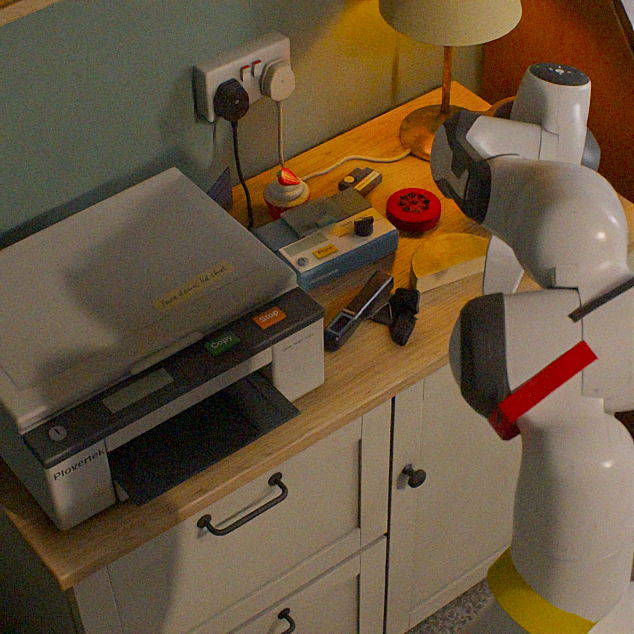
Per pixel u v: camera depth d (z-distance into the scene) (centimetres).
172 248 180.4
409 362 188.4
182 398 168.1
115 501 172.7
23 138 186.4
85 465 163.6
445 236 201.9
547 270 122.7
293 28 206.3
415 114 224.3
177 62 195.9
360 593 216.3
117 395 165.5
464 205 140.1
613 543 118.5
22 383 164.3
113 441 164.5
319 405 183.4
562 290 121.3
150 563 175.3
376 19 216.3
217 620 193.9
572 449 115.3
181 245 180.8
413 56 227.0
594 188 125.2
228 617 195.3
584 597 121.7
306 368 180.4
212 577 187.6
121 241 181.6
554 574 120.6
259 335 172.1
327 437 184.1
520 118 159.9
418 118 223.3
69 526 168.4
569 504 115.8
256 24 201.2
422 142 219.0
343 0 209.4
